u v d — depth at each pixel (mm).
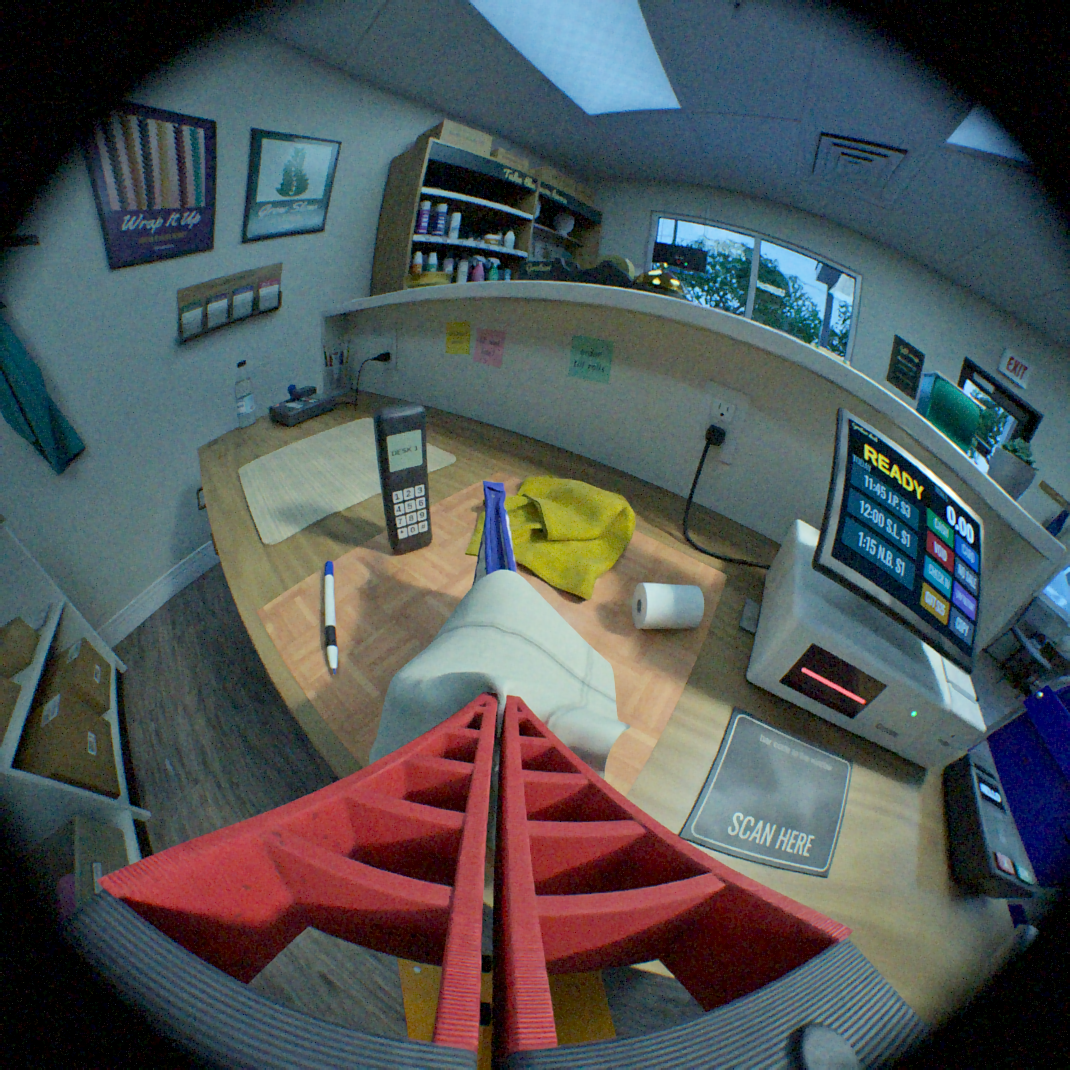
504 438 654
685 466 528
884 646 192
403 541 351
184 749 515
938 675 154
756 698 264
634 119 678
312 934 268
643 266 2109
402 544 352
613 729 88
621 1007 221
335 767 181
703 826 172
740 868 138
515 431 690
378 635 280
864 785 164
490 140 818
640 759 220
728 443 463
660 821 180
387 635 282
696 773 210
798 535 319
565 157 1342
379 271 1208
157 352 500
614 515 411
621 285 414
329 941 271
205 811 400
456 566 362
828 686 219
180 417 769
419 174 774
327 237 891
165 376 597
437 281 607
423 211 989
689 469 526
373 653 265
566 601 341
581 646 188
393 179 829
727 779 202
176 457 828
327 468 502
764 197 1110
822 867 112
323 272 1025
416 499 334
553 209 1821
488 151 881
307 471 491
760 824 165
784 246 1346
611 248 2139
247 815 479
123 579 650
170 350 557
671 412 498
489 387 672
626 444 570
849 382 254
